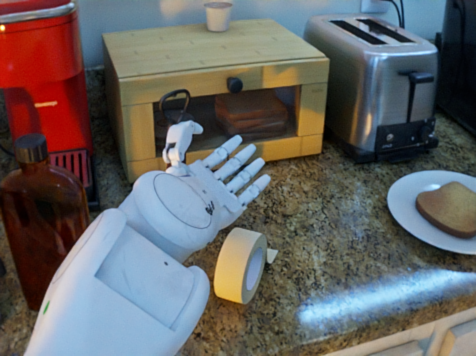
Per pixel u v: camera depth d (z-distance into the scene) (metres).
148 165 0.814
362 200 0.804
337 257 0.691
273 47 0.858
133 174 0.814
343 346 0.594
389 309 0.610
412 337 0.638
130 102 0.754
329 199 0.805
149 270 0.377
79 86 0.789
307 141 0.887
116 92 0.794
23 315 0.590
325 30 0.906
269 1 1.037
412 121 0.864
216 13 0.907
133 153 0.796
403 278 0.656
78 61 0.667
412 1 1.130
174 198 0.440
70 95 0.791
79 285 0.344
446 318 0.643
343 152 0.929
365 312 0.607
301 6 1.062
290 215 0.770
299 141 0.882
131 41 0.882
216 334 0.578
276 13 1.054
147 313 0.371
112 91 0.856
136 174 0.815
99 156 0.907
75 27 0.644
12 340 0.555
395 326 0.607
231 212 0.576
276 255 0.694
